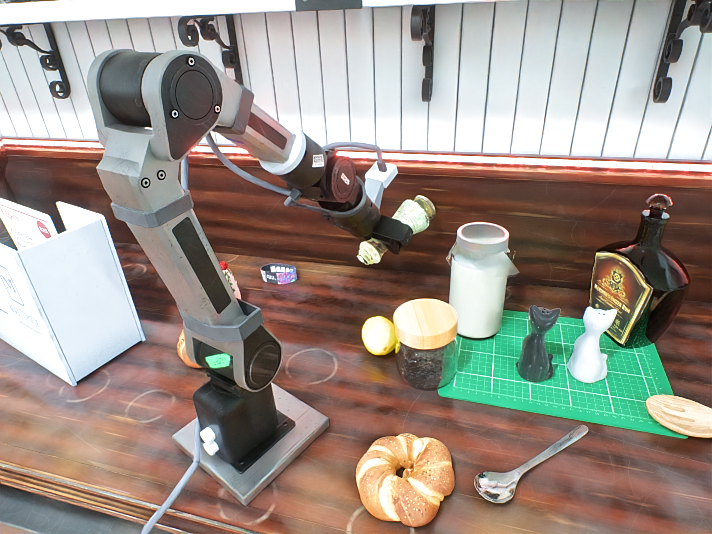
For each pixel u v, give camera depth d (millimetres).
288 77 830
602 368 642
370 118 825
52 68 918
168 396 673
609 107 717
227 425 521
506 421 605
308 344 757
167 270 432
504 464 551
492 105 760
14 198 1023
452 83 761
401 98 798
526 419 606
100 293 701
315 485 540
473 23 712
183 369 720
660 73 672
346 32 768
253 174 922
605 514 494
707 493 509
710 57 653
